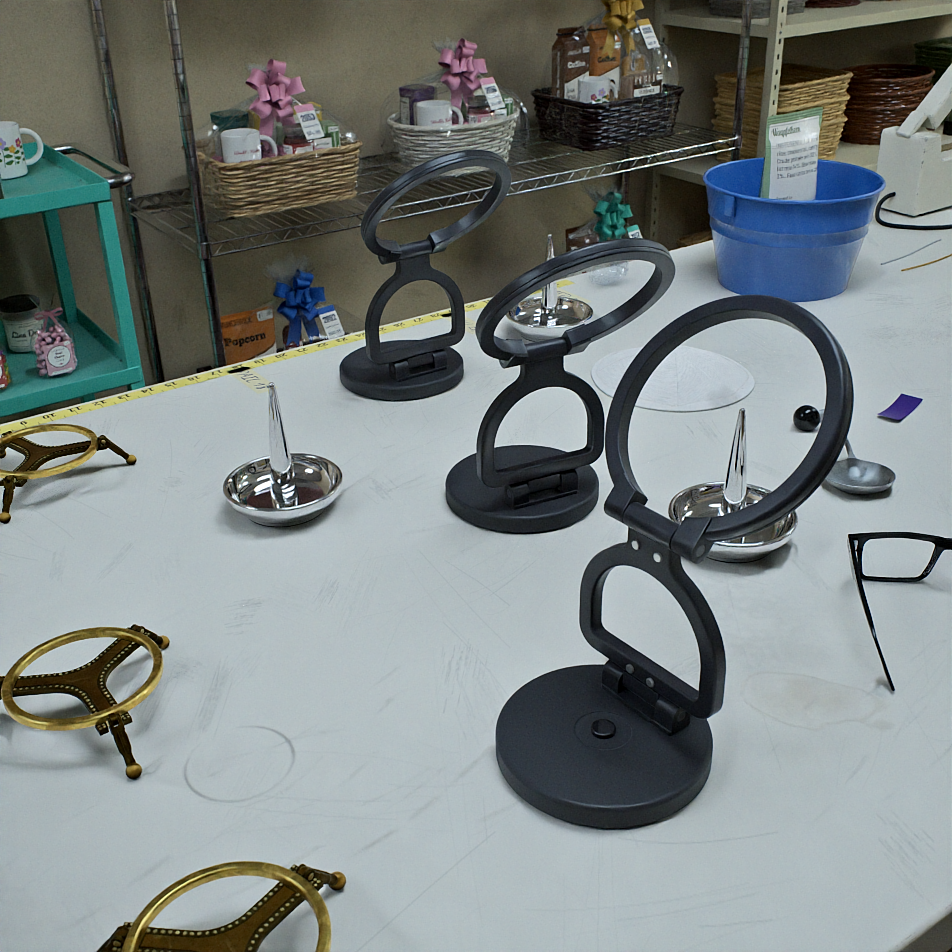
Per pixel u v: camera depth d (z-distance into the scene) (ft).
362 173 8.977
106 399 3.814
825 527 2.988
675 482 3.220
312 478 3.221
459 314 3.801
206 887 1.985
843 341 4.110
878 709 2.352
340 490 3.226
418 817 2.118
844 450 3.367
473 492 3.090
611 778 2.121
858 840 2.043
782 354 4.018
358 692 2.441
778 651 2.530
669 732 2.215
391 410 3.687
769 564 2.839
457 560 2.890
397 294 10.211
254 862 1.894
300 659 2.547
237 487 3.153
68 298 8.217
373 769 2.233
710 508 3.024
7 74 7.720
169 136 8.506
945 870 1.979
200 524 3.079
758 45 11.558
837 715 2.339
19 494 3.251
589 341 2.843
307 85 8.972
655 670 2.227
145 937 1.784
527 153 10.433
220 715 2.385
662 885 1.965
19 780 2.229
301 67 8.887
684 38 10.972
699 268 4.869
